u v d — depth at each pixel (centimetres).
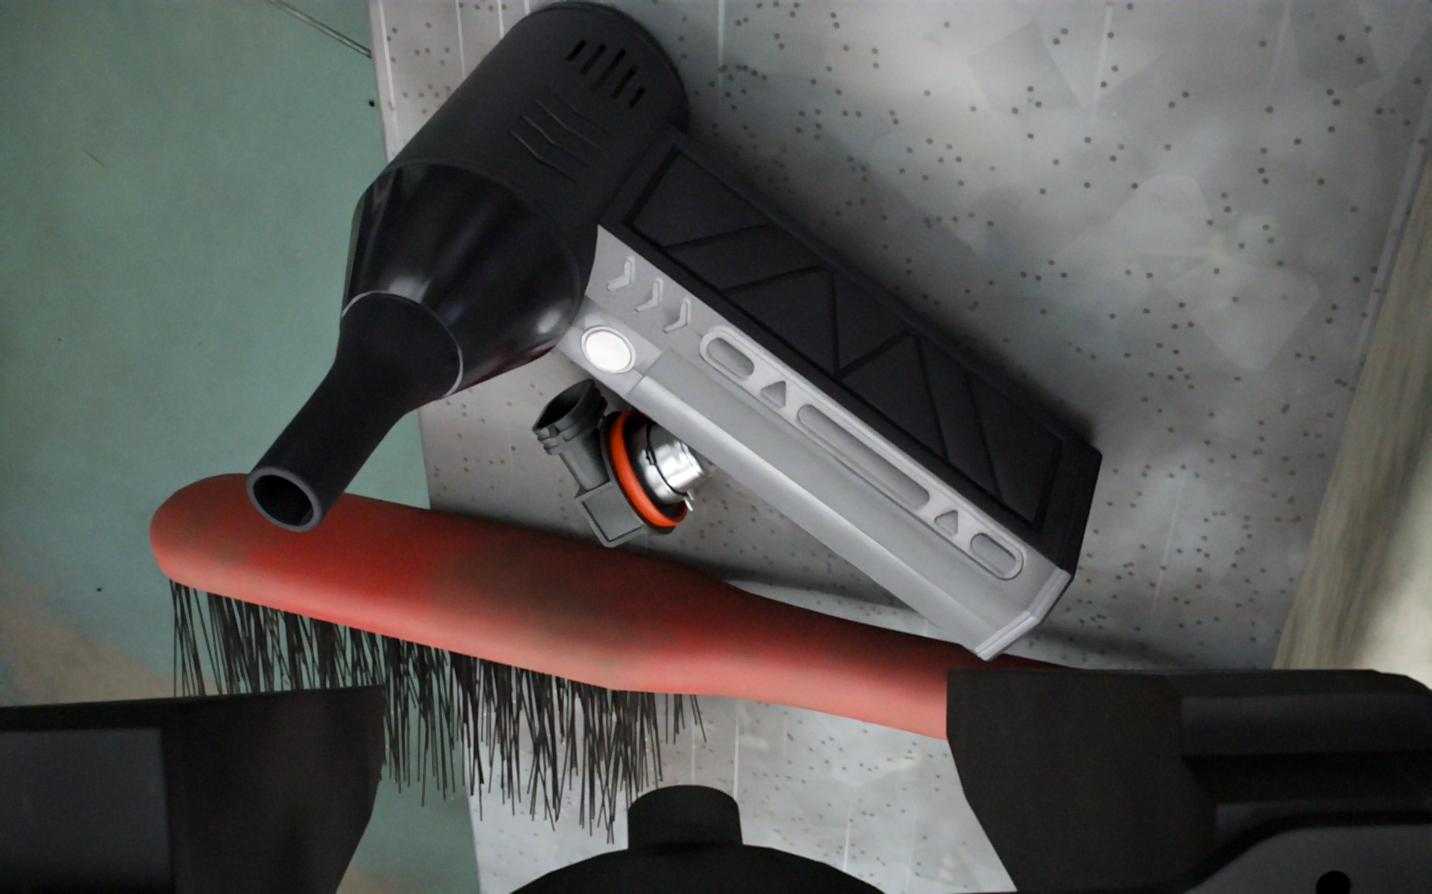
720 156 36.5
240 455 188.8
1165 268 34.3
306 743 20.2
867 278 35.5
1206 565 38.4
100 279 179.6
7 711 16.3
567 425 39.2
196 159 164.6
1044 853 20.4
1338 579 27.5
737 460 33.6
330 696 21.0
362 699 22.3
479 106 32.0
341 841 21.5
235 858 18.0
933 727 39.9
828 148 35.4
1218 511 37.4
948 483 33.3
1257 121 31.8
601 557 43.9
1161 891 15.5
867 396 33.4
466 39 37.0
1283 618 38.5
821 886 13.6
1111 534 38.8
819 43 34.0
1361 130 31.2
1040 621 33.7
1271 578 38.0
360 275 29.8
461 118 31.7
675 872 13.5
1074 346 36.2
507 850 55.2
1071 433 36.4
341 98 153.8
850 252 36.7
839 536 33.9
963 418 34.7
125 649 220.2
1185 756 16.5
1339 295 33.3
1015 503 34.0
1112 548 39.0
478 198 30.1
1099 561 39.4
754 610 41.9
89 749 15.9
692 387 32.7
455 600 42.8
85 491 202.9
